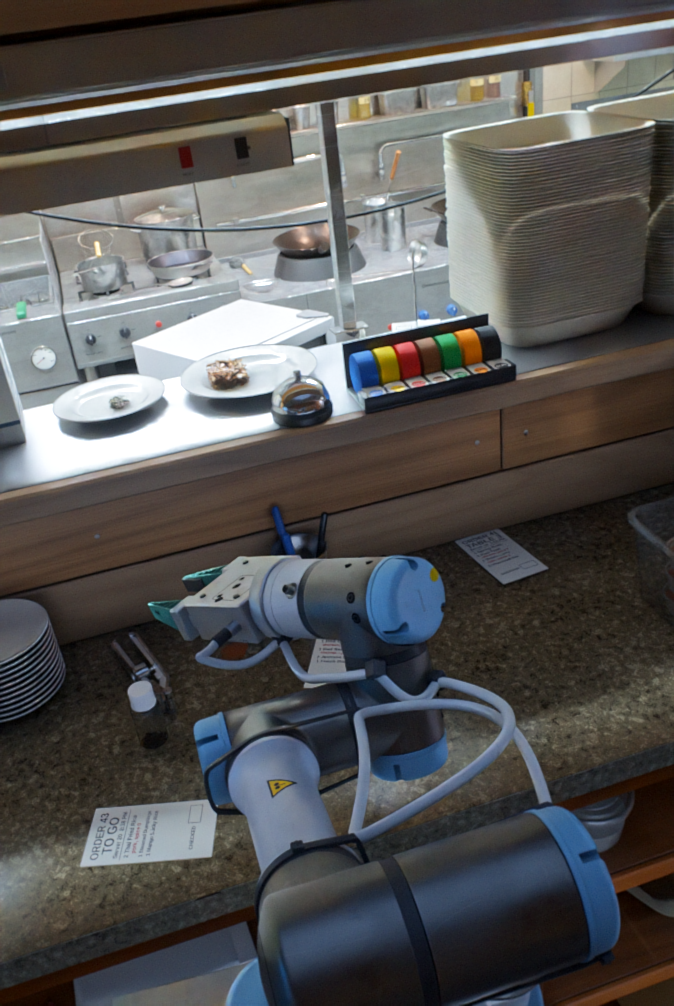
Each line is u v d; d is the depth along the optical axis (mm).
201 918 893
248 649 1206
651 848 1184
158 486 1122
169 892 887
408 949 414
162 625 1276
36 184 1109
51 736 1103
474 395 1194
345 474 1269
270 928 423
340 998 406
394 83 1213
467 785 961
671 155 1212
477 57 1228
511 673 1105
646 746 979
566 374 1220
